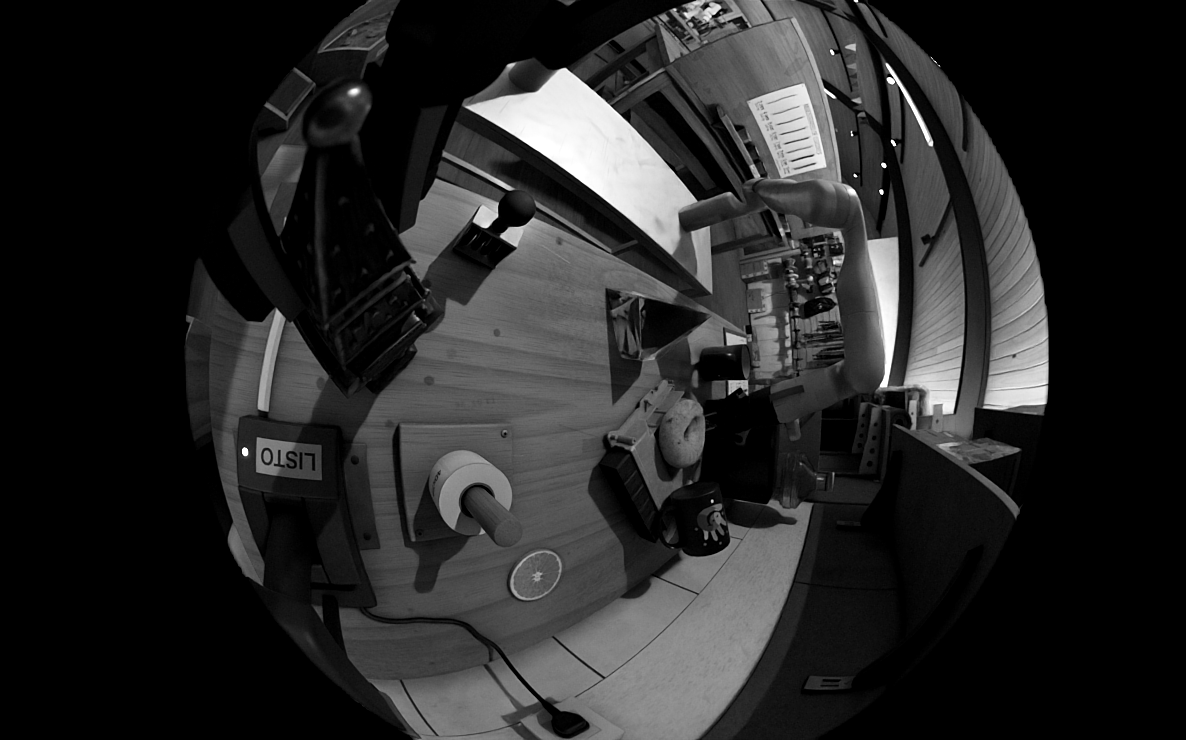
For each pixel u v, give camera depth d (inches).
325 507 3.80
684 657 8.92
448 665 5.61
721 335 28.44
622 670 8.22
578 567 12.21
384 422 6.93
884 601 7.15
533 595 9.73
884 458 26.29
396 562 6.10
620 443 14.44
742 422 18.57
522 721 3.51
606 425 14.65
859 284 12.68
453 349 9.02
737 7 97.24
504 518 5.48
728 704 4.83
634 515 14.91
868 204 186.31
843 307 13.80
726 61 24.74
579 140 21.27
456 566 7.78
